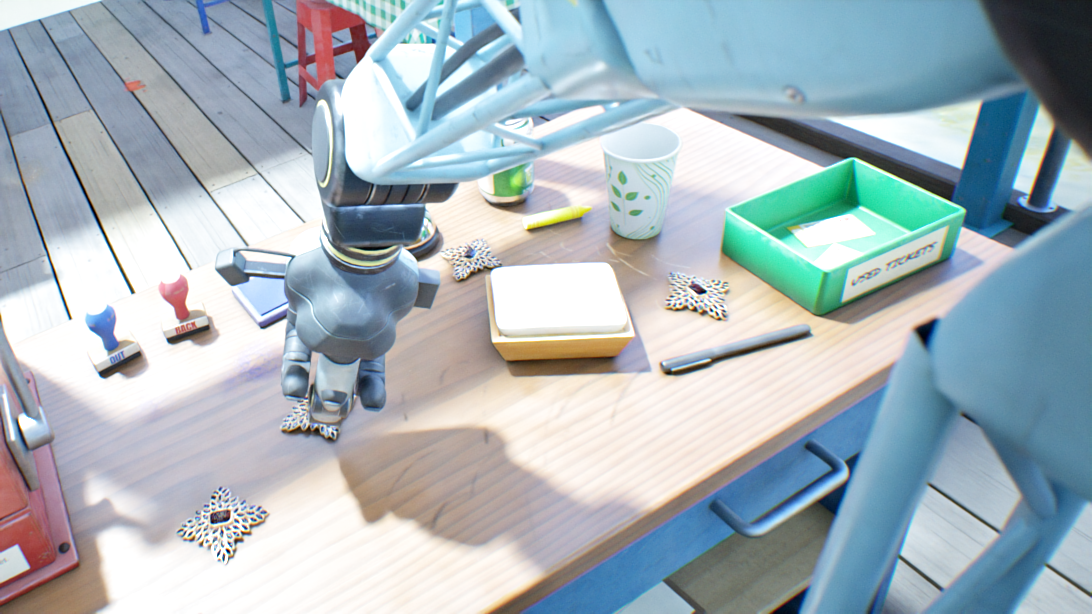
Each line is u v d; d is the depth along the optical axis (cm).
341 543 63.8
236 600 61.2
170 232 260.0
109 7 471.5
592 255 88.1
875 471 16.1
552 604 67.1
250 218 258.4
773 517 70.0
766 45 15.9
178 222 263.3
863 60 14.0
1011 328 12.5
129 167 303.5
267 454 72.5
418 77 42.7
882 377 70.2
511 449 68.6
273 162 286.5
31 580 64.7
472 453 69.0
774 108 16.7
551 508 63.4
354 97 44.7
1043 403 12.3
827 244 82.8
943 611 22.7
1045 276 11.9
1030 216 194.8
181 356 85.2
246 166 287.2
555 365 75.7
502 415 71.8
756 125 255.4
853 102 14.8
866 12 13.7
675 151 82.8
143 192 284.6
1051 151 187.9
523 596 58.7
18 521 62.4
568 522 62.2
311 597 60.5
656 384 71.9
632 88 22.2
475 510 64.3
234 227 257.2
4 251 265.6
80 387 83.8
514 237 93.0
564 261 88.0
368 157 42.2
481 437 70.2
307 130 302.3
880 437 15.9
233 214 262.0
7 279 251.5
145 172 295.5
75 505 71.2
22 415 67.0
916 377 14.6
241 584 62.3
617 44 20.8
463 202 100.5
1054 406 12.2
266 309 87.4
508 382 74.9
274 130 307.0
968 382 13.4
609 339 72.8
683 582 102.2
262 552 64.3
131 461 74.3
